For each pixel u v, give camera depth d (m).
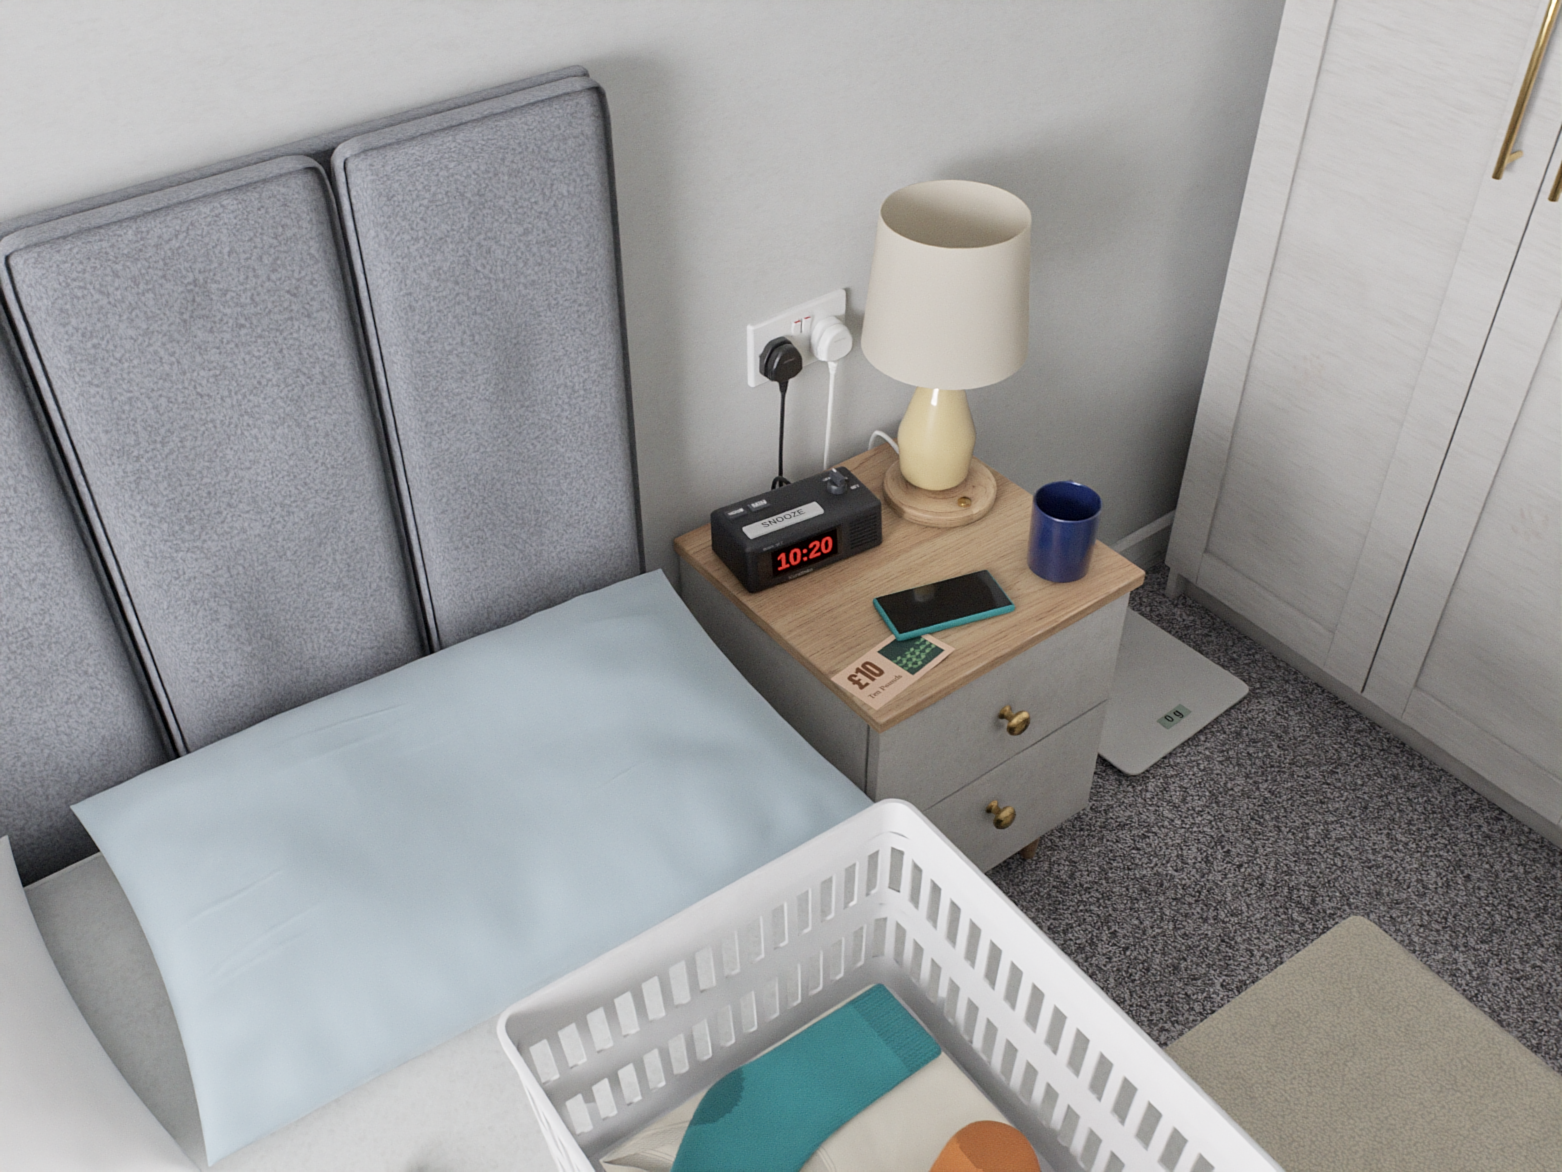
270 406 1.335
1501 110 1.779
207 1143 1.145
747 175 1.654
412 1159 1.194
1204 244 2.274
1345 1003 1.990
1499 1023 1.973
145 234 1.197
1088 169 2.010
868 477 1.953
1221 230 2.282
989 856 1.980
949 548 1.841
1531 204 1.787
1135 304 2.246
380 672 1.587
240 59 1.253
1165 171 2.117
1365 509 2.181
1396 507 2.125
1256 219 2.121
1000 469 2.259
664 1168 1.130
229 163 1.256
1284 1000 1.994
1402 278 1.978
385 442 1.451
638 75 1.500
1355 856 2.187
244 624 1.436
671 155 1.577
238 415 1.324
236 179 1.225
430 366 1.415
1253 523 2.371
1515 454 1.947
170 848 1.311
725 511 1.787
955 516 1.861
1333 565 2.272
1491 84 1.776
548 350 1.503
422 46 1.345
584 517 1.652
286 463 1.375
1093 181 2.030
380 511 1.479
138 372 1.249
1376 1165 1.817
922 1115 1.158
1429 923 2.096
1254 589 2.417
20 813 1.412
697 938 1.126
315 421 1.368
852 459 1.983
